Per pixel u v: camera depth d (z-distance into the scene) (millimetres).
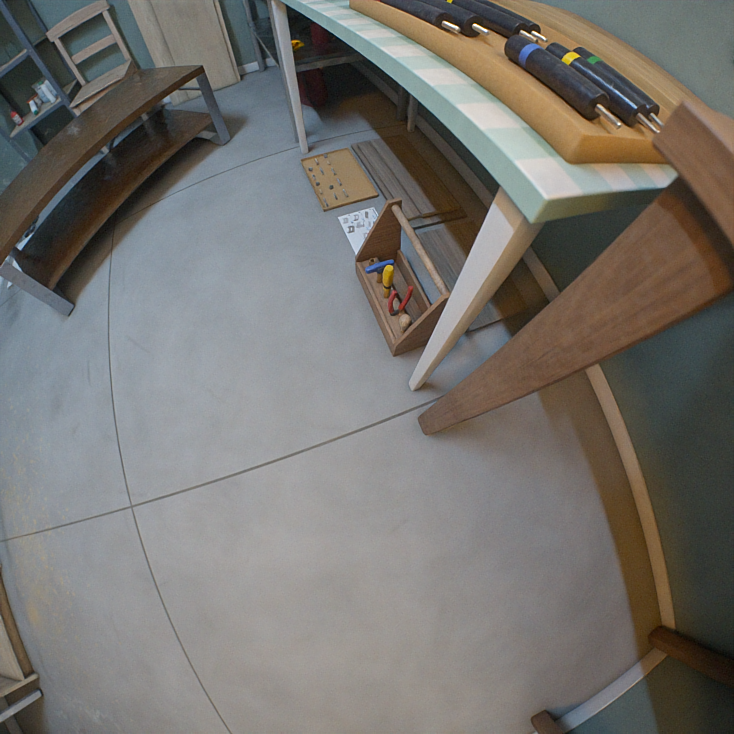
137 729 528
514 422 868
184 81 843
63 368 936
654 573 685
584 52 206
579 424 860
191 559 759
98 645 635
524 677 628
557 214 180
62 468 824
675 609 577
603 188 165
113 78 955
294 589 742
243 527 793
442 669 658
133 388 910
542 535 769
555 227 818
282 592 739
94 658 614
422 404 890
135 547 760
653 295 123
